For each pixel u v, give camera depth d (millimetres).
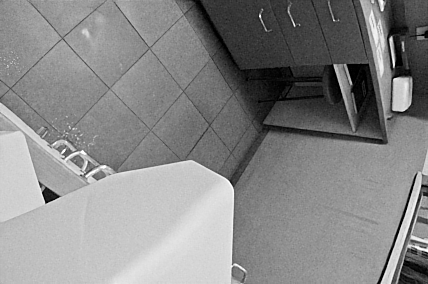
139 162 1395
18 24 934
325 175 1550
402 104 1329
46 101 1054
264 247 1450
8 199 92
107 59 1209
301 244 1358
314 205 1463
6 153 92
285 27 1242
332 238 1296
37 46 993
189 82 1546
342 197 1410
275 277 1311
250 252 1472
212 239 57
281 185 1660
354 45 1107
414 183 1218
